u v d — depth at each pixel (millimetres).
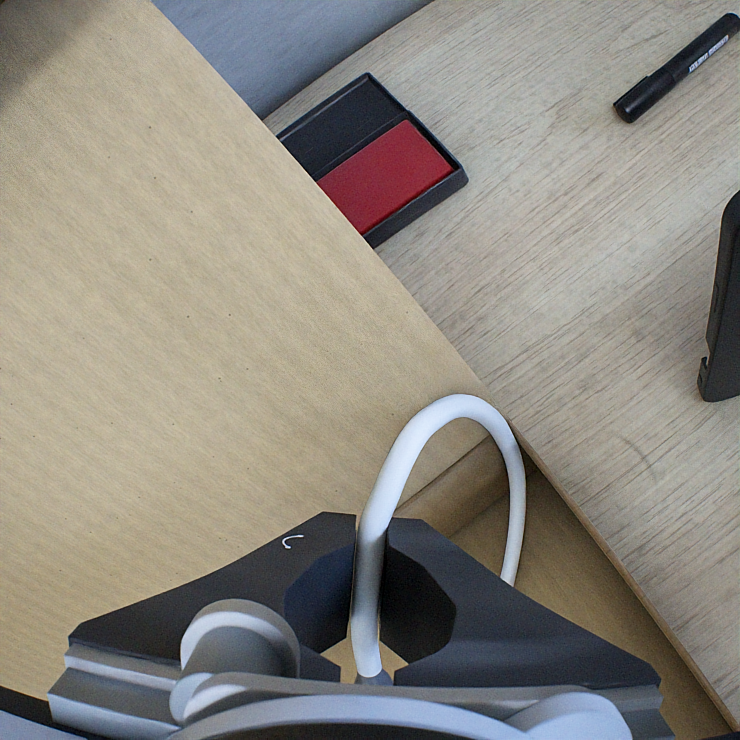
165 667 79
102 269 155
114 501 193
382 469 155
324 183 395
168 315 168
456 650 92
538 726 56
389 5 467
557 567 266
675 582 243
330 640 135
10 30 114
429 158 366
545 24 387
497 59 393
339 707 52
